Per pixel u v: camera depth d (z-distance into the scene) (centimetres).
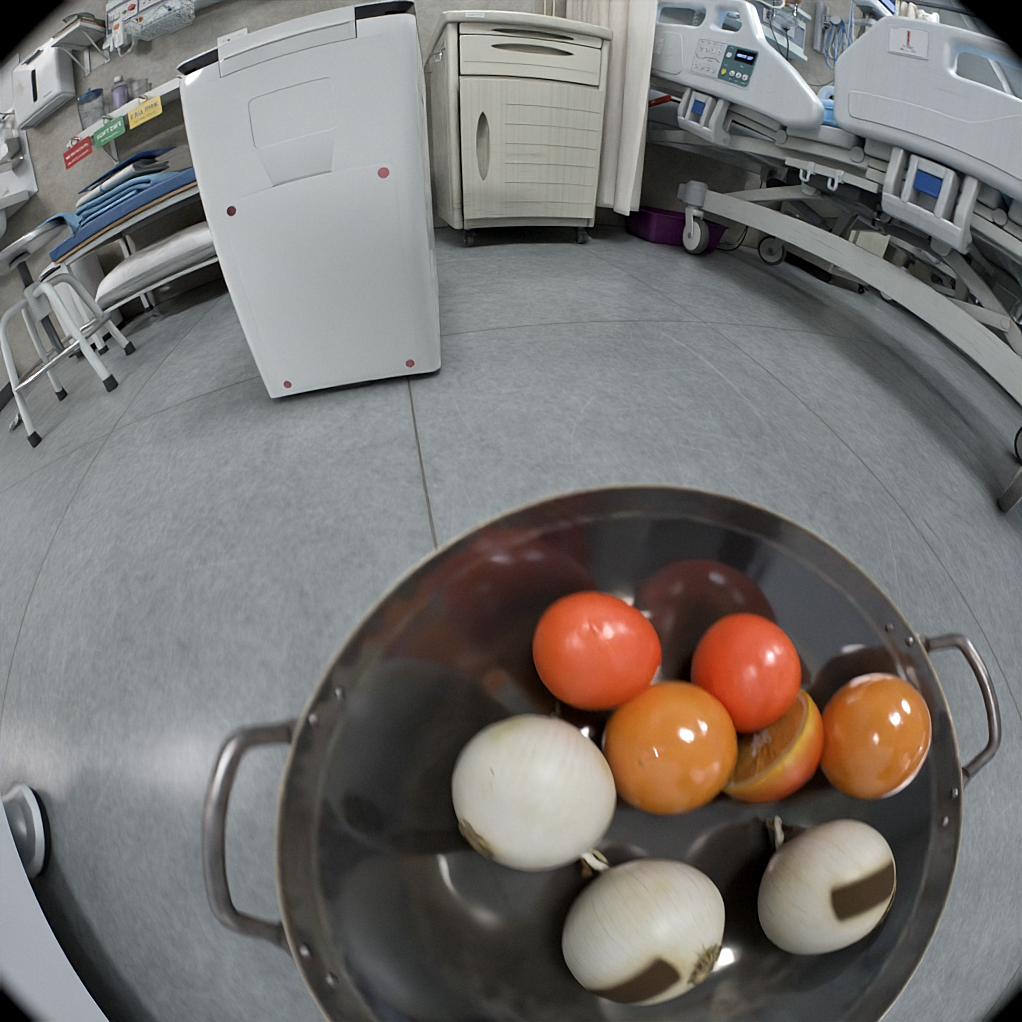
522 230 124.1
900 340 94.0
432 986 10.2
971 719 18.6
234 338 65.2
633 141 78.0
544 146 78.9
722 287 88.5
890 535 33.6
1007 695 18.5
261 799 19.0
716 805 19.3
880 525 34.5
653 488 24.3
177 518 34.0
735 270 108.2
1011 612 24.8
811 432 45.2
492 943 13.8
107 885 10.7
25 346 78.4
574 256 96.1
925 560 31.2
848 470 40.5
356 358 44.6
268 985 10.1
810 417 47.7
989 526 34.9
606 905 12.0
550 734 16.7
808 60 63.4
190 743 20.4
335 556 31.6
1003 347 31.2
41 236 26.9
